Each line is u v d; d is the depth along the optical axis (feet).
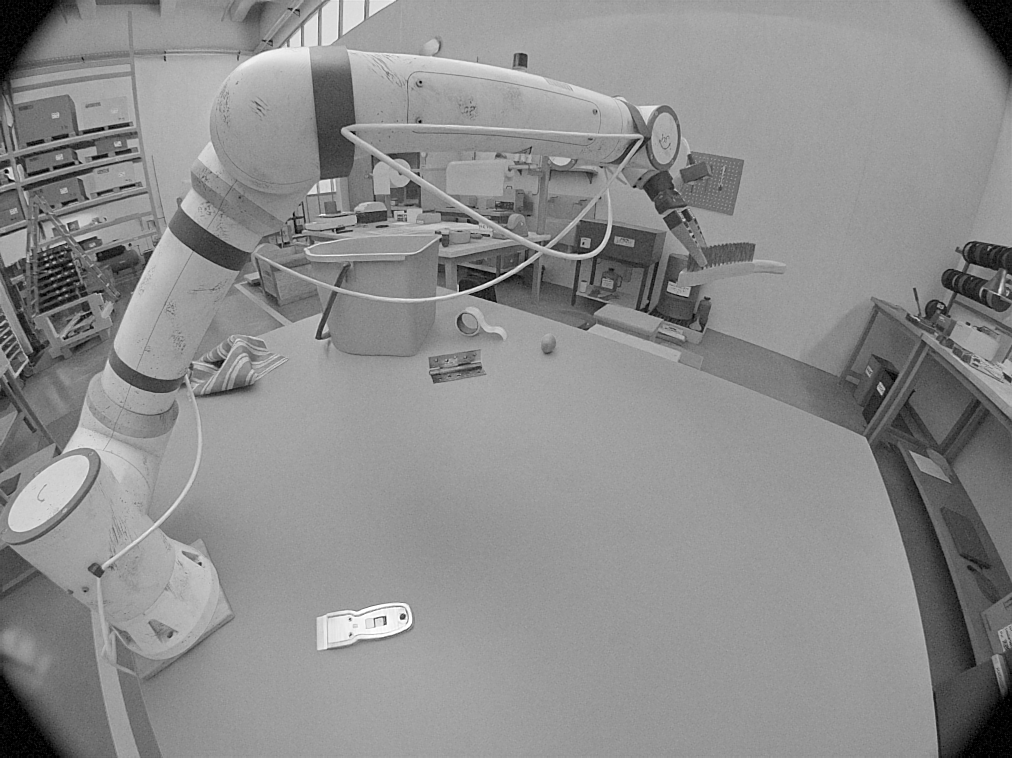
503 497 1.527
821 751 0.496
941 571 2.609
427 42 11.244
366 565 1.172
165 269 0.701
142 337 0.718
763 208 8.013
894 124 4.500
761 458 1.770
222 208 0.723
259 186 0.647
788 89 5.946
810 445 1.862
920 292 5.712
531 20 9.042
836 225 6.803
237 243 0.826
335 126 0.527
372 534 1.298
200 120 20.021
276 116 0.475
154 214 15.915
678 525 1.394
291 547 1.180
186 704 0.561
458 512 1.438
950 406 4.431
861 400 6.782
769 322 9.270
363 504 1.425
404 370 2.463
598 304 11.894
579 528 1.391
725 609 1.027
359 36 13.732
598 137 0.838
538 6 8.602
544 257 13.675
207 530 1.150
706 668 0.845
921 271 5.509
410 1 11.027
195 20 14.474
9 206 7.040
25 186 8.124
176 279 0.728
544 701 0.800
